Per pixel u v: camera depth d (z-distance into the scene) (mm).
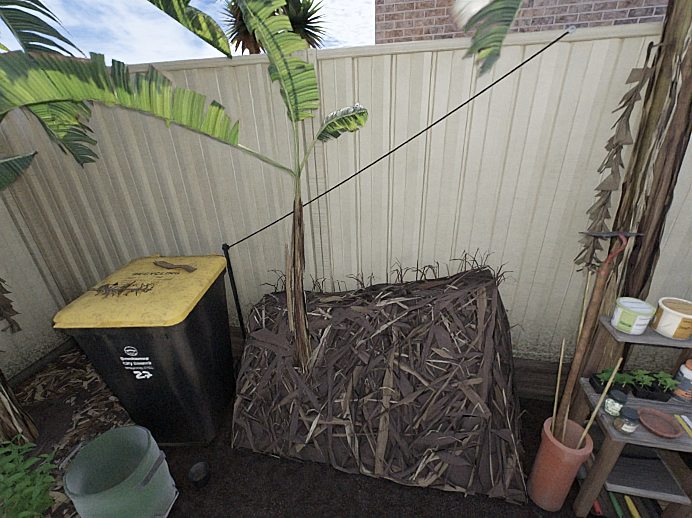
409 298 1770
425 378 1689
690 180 1501
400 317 1763
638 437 1273
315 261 2128
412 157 1705
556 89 1444
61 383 2435
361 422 1757
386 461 1733
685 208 1550
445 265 1925
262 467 1813
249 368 1938
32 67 994
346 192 1861
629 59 1362
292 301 1721
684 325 1236
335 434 1784
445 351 1654
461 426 1650
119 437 1612
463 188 1733
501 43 793
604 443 1361
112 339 1497
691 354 1398
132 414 1783
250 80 1711
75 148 1773
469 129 1611
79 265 2610
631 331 1302
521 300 1941
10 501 1430
